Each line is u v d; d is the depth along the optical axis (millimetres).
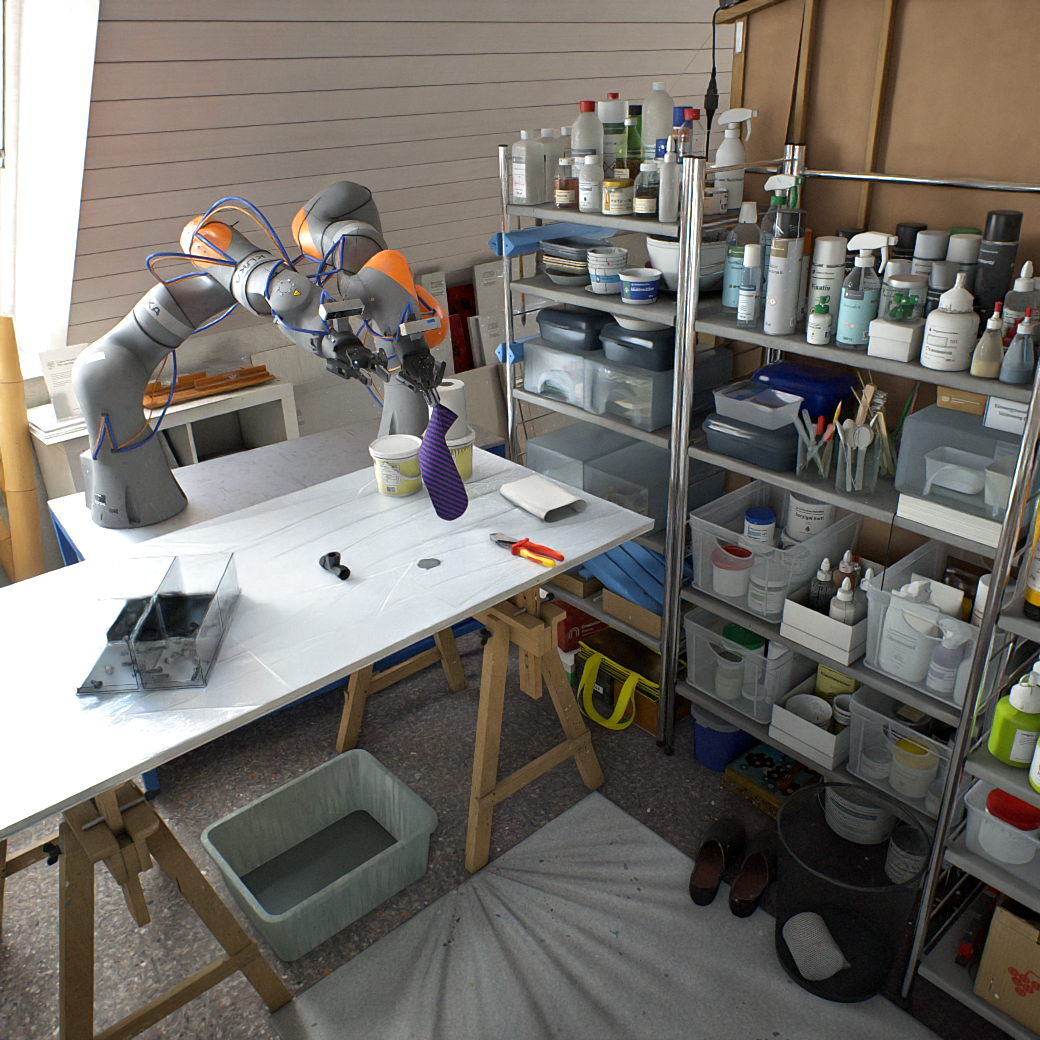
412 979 2008
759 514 2373
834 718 2283
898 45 2008
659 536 2448
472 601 1902
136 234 2758
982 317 1836
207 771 2629
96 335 3096
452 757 2653
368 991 1985
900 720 2180
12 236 2874
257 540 2179
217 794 2544
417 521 2245
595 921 2129
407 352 2103
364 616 1862
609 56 3208
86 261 2749
